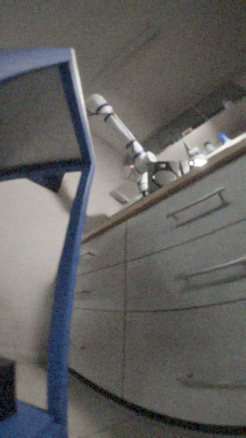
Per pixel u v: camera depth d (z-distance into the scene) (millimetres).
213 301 314
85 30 907
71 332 691
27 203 1079
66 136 360
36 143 370
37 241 1033
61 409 122
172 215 476
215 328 278
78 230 298
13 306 744
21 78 216
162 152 1305
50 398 132
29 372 514
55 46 1035
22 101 264
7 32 682
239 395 142
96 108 865
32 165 435
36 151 393
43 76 223
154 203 621
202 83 1384
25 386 369
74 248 277
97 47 1110
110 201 1776
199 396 201
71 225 304
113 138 2229
